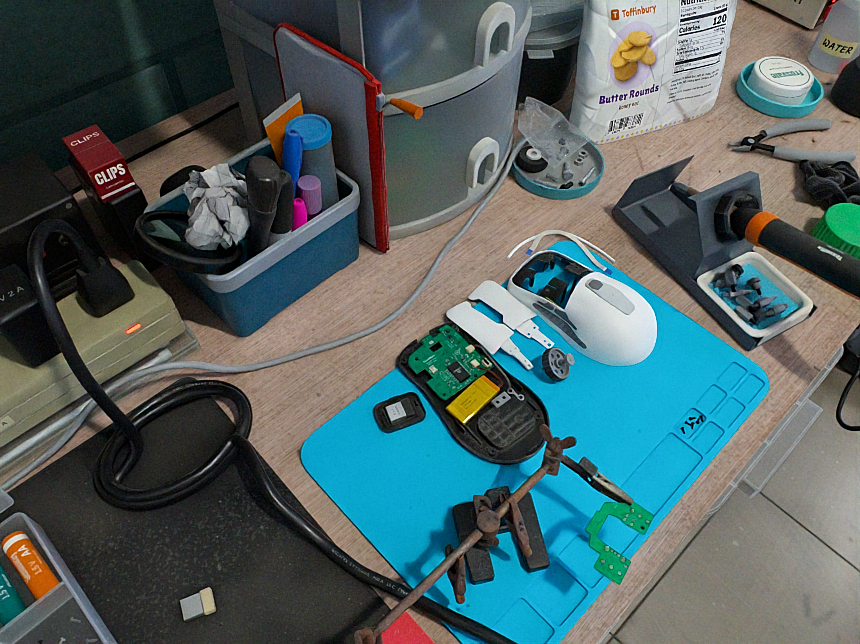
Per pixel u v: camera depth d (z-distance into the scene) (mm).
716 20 608
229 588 390
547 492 429
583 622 384
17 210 446
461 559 339
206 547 404
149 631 375
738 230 494
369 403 467
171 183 526
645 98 626
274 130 470
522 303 521
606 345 478
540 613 384
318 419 462
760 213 479
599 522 366
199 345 498
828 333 513
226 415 460
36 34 551
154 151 634
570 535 412
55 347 417
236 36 527
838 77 691
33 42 553
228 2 504
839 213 558
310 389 477
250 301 477
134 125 667
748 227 481
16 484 430
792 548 1153
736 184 502
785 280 524
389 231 556
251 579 393
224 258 446
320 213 483
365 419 459
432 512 420
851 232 544
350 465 438
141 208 495
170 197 489
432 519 417
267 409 466
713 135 660
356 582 393
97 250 497
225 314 482
